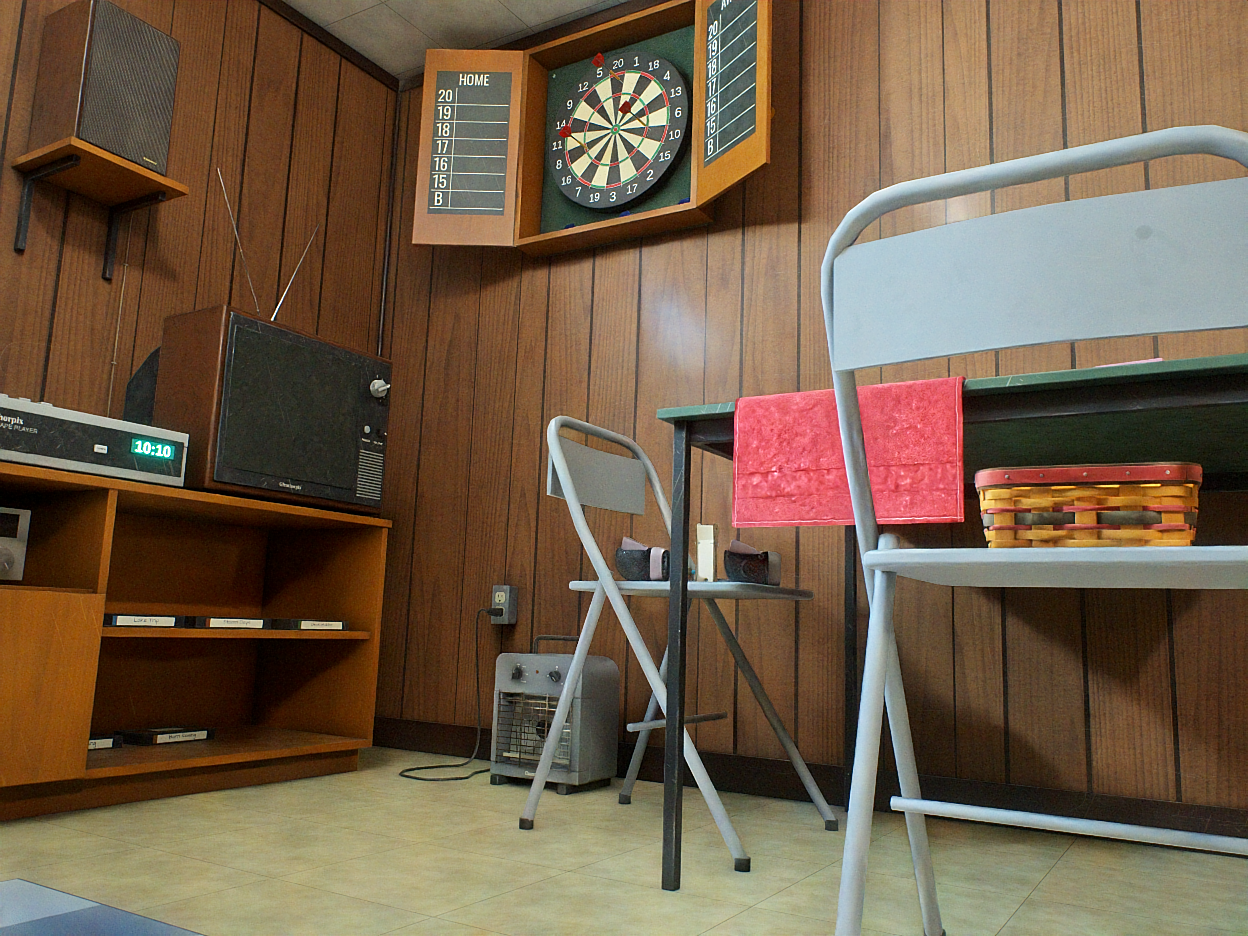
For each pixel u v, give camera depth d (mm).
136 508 2252
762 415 1431
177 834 1673
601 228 2640
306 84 2964
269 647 2650
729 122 2388
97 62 2175
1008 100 2225
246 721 2630
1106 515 940
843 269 943
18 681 1715
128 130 2229
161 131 2299
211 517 2405
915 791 1131
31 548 2004
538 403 2794
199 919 1218
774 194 2501
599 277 2750
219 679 2567
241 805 1944
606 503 2104
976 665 2076
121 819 1776
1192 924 1349
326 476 2365
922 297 889
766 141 2245
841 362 930
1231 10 2014
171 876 1409
